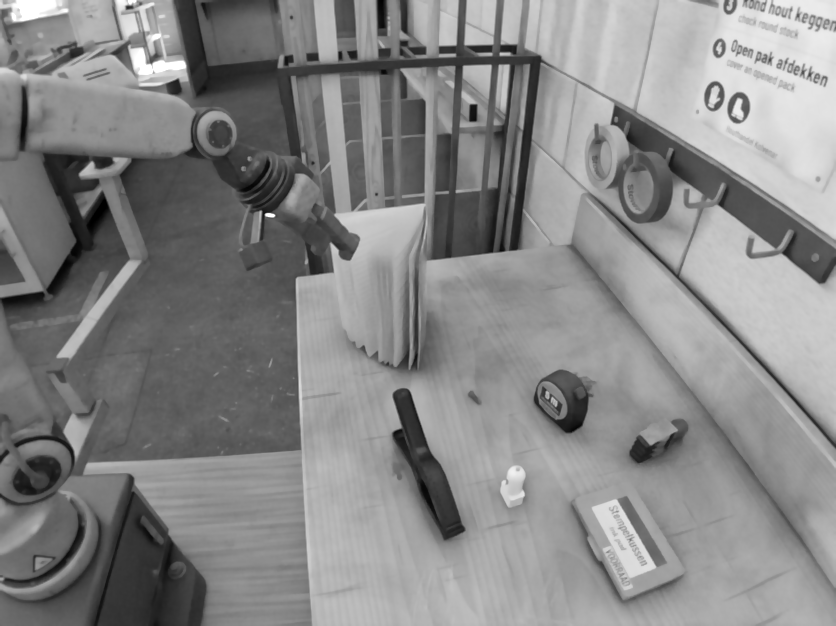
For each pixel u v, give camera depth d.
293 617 0.624
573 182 1.066
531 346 0.793
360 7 0.951
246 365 1.996
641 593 0.481
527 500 0.582
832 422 0.509
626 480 0.600
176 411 1.800
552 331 0.821
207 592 0.645
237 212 3.030
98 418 0.630
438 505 0.520
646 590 0.479
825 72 0.451
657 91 0.740
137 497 0.563
